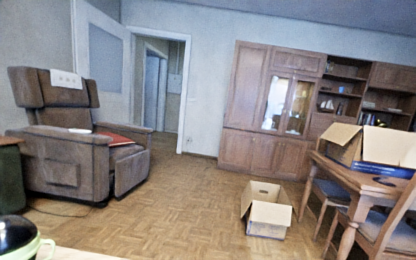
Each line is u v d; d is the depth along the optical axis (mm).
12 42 1717
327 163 1285
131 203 1672
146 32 2989
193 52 3026
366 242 983
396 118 2952
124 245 1208
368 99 2993
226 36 2942
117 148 1712
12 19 1690
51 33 2028
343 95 2797
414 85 2579
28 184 1429
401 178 1159
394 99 2968
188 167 2796
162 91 4934
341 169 1141
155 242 1274
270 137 2724
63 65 2213
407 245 951
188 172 2602
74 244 1156
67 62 2255
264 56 2617
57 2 2036
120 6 2940
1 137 1168
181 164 2876
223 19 2891
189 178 2408
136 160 1748
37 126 1365
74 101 1712
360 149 1120
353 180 975
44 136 1343
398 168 1142
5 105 1742
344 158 1221
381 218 1196
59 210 1434
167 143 4031
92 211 1483
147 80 4882
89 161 1354
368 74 2621
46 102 1479
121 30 2773
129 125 2008
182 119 3271
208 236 1413
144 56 3788
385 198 976
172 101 5135
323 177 2765
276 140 2728
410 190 792
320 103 3052
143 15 2949
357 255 1469
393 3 2146
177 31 2970
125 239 1258
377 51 2858
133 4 2922
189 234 1402
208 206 1825
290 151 2753
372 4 2221
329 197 1452
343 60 2698
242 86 2722
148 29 2977
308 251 1425
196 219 1594
